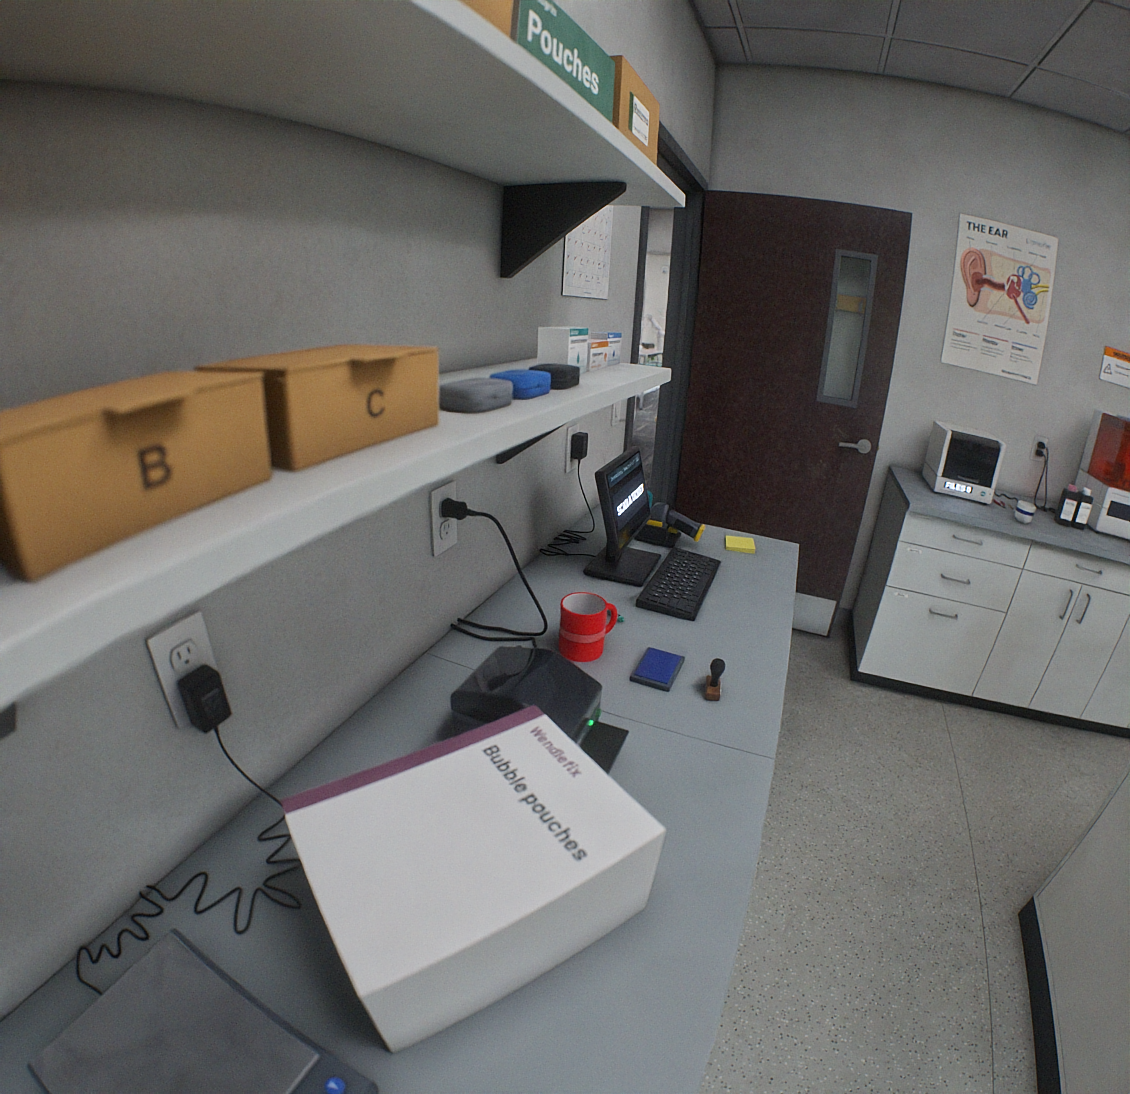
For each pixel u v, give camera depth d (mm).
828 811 1707
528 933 413
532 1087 359
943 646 2101
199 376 309
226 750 581
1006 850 1457
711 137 2244
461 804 500
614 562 1296
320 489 328
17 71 200
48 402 250
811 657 2574
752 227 2196
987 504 2032
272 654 636
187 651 508
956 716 2138
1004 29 1141
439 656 953
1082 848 1041
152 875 480
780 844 1592
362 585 779
